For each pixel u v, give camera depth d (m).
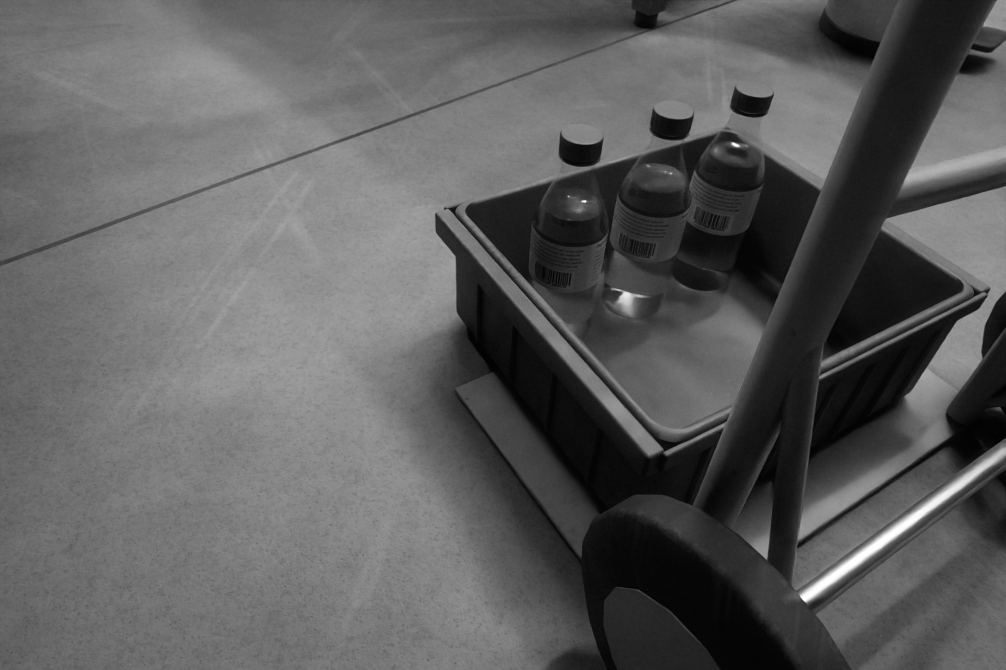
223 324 0.691
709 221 0.673
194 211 0.817
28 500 0.546
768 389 0.324
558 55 1.172
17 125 0.928
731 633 0.313
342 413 0.622
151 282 0.728
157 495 0.555
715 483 0.382
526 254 0.701
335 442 0.600
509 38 1.210
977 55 1.271
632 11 1.328
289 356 0.666
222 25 1.186
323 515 0.551
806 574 0.539
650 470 0.451
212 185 0.856
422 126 0.984
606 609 0.411
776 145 1.000
